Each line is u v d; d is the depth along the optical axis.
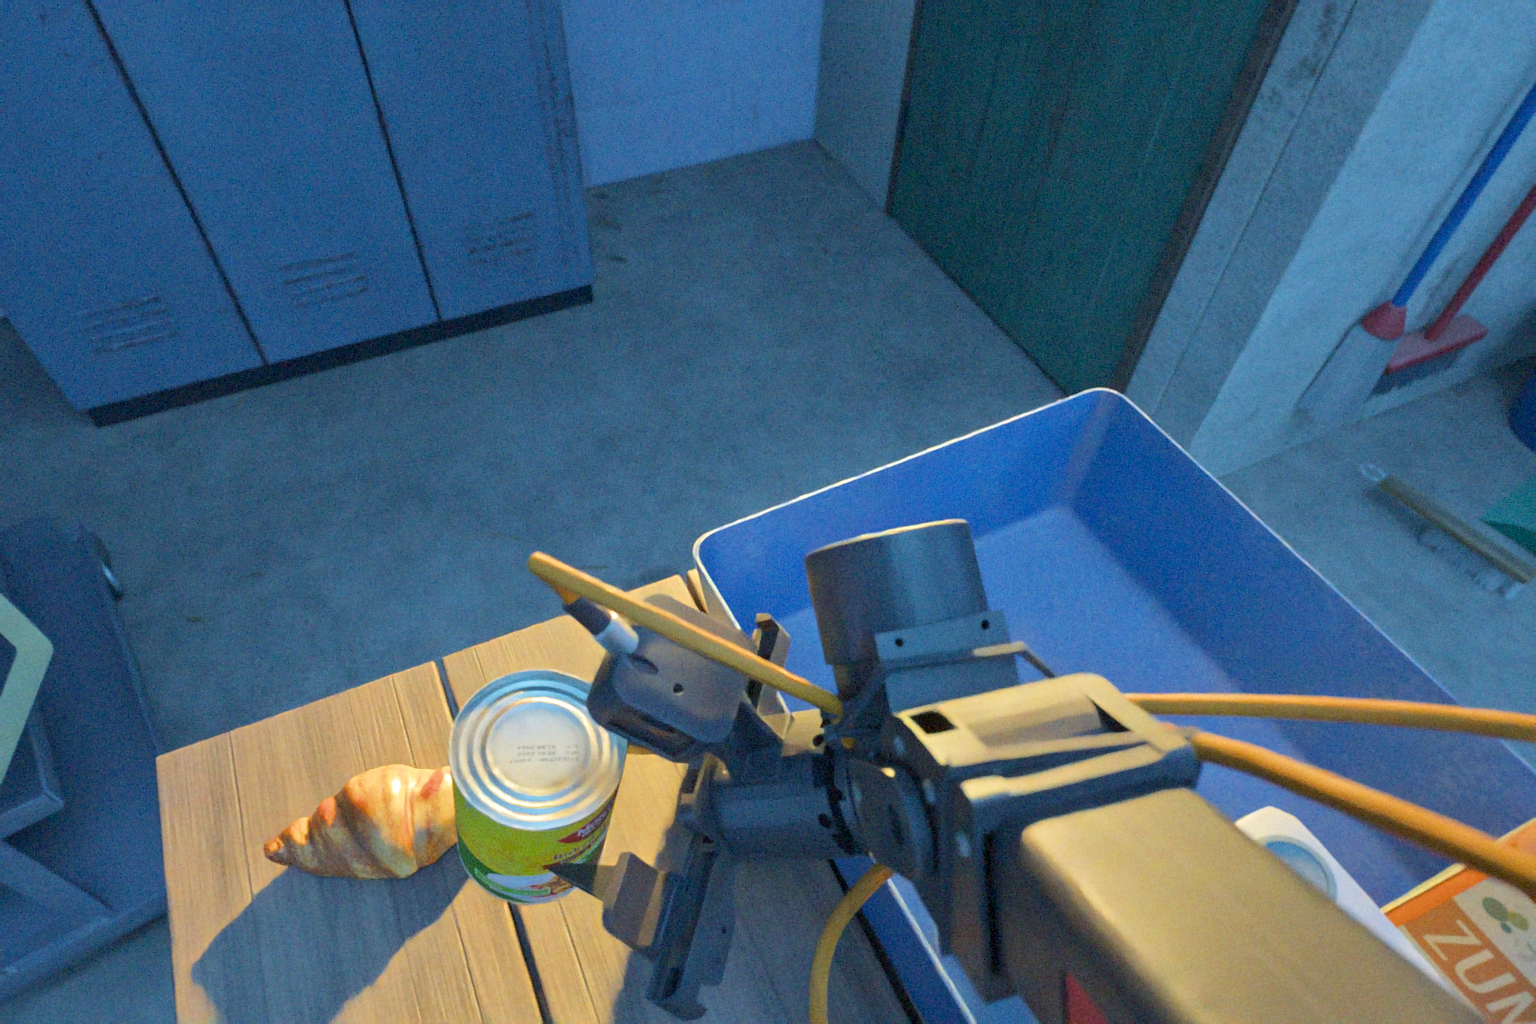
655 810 0.562
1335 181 1.295
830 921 0.359
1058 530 0.703
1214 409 1.625
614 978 0.503
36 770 1.033
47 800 0.990
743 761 0.356
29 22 1.327
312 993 0.495
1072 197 1.764
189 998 0.492
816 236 2.322
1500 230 1.599
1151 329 1.693
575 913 0.524
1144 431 0.631
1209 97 1.433
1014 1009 0.495
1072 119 1.701
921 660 0.297
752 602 0.618
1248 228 1.443
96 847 1.214
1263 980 0.166
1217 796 0.572
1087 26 1.602
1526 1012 0.387
